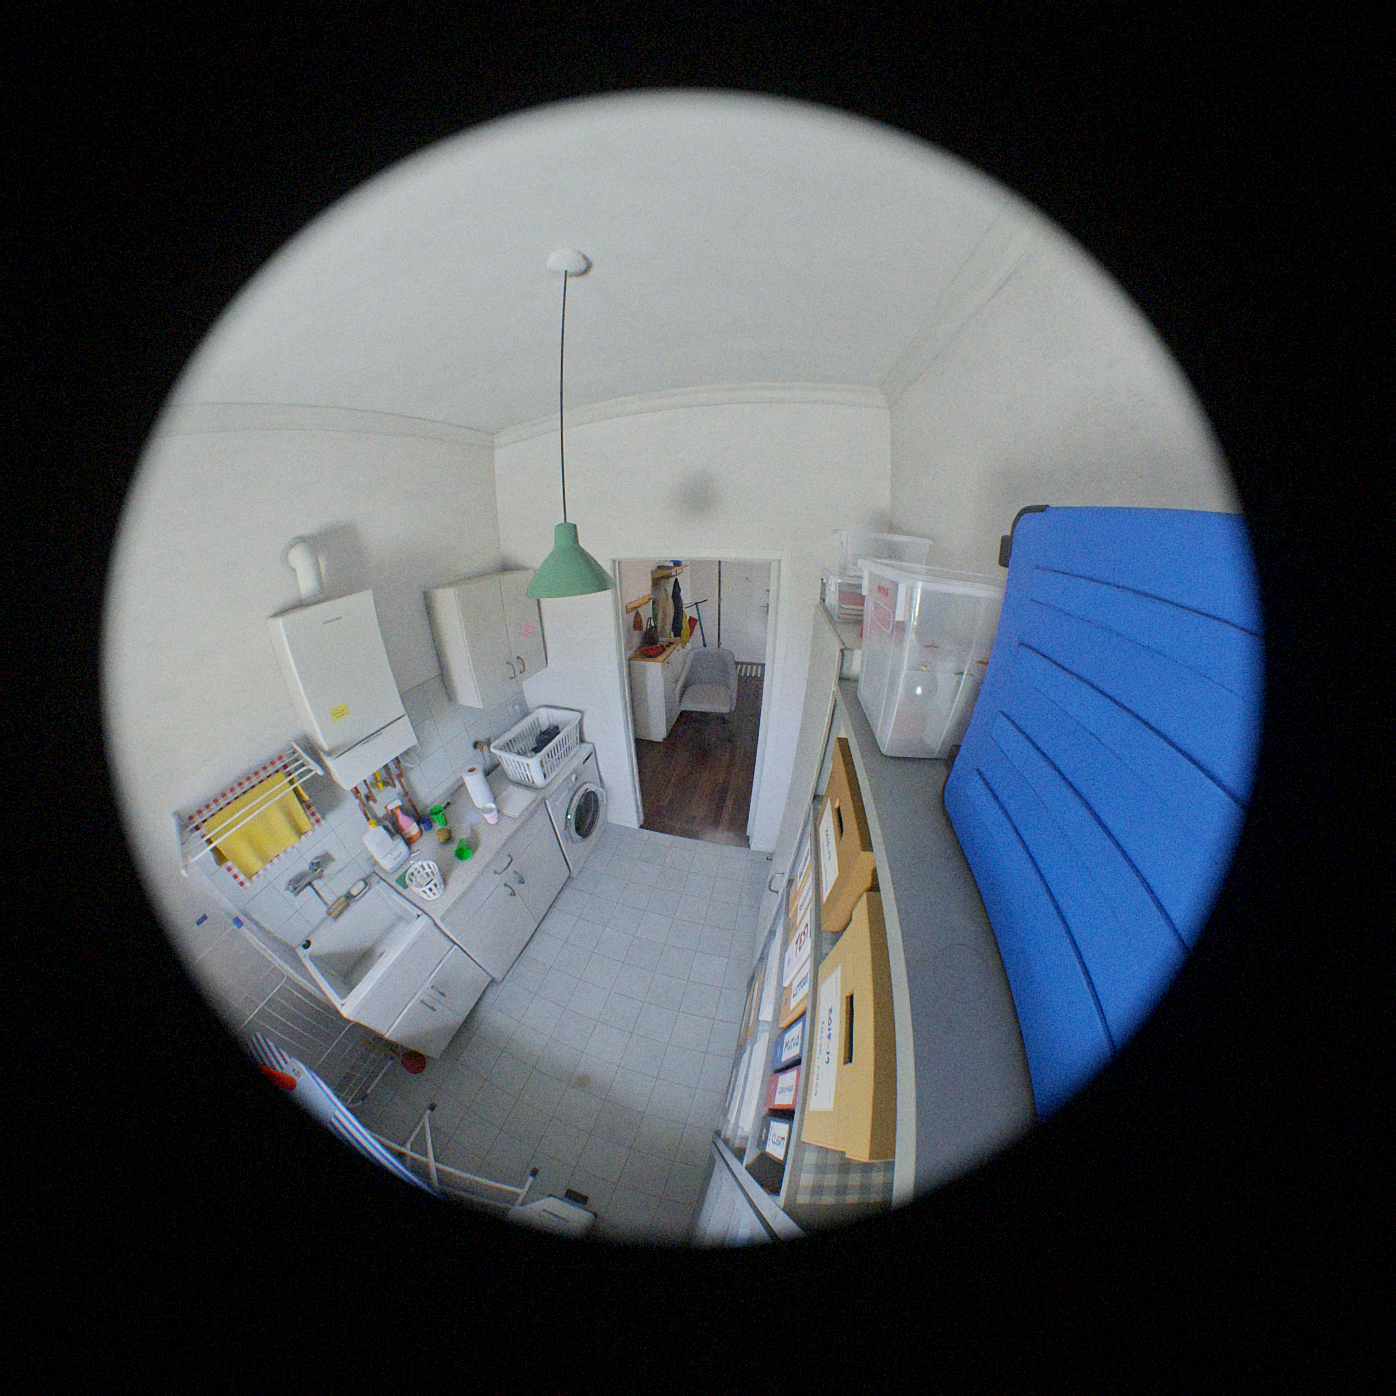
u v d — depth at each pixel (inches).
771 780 83.71
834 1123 5.56
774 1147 8.59
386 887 42.93
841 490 55.53
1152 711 3.27
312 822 33.01
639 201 11.53
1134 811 3.29
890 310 22.48
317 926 30.36
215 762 20.15
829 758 31.27
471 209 8.68
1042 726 7.35
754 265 19.58
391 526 48.75
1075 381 8.86
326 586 38.28
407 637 56.54
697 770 132.46
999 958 6.13
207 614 19.16
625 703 87.96
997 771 9.46
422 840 53.76
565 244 15.50
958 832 11.21
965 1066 3.54
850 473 53.77
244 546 23.15
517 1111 26.87
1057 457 13.12
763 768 82.36
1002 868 7.70
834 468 54.29
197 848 14.44
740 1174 8.68
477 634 62.54
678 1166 20.31
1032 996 3.93
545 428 63.96
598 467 65.83
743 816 108.31
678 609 181.06
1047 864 5.71
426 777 61.64
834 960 14.38
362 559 44.26
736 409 54.57
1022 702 8.54
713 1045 43.83
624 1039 44.95
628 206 11.99
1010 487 19.62
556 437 65.13
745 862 90.54
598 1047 42.77
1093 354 6.40
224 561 20.54
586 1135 24.92
